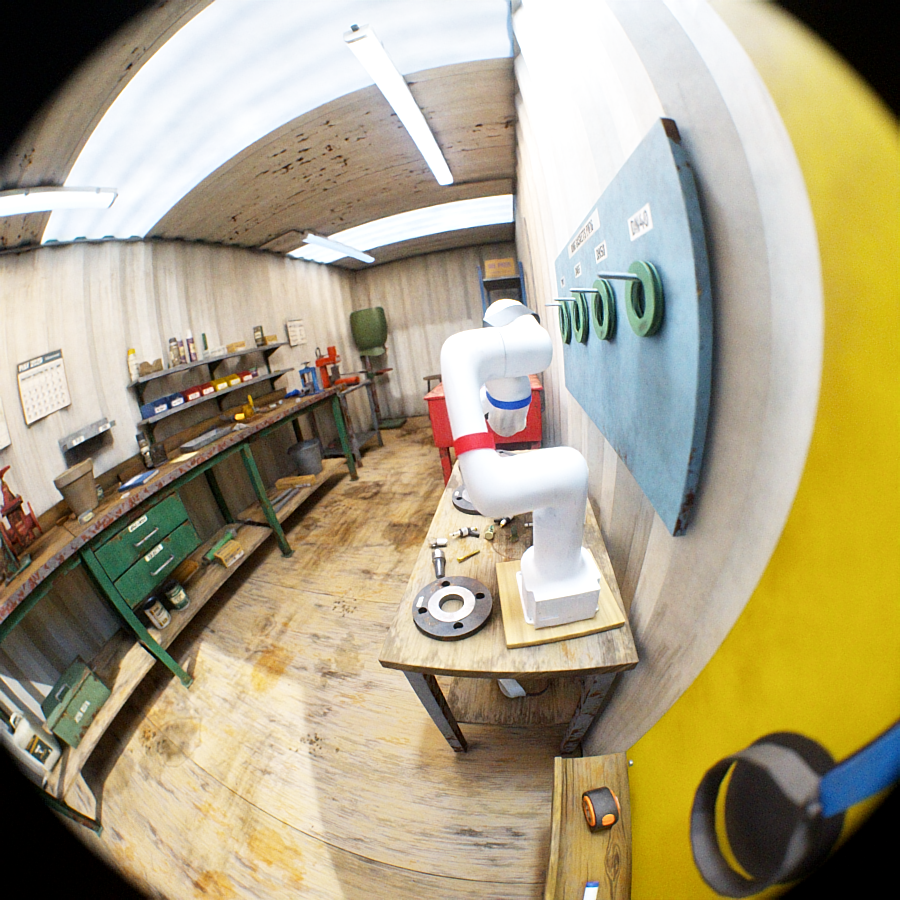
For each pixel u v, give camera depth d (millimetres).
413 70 588
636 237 283
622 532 599
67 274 508
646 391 354
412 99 757
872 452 55
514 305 472
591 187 421
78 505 623
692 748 150
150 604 895
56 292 476
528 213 1478
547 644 436
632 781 236
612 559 647
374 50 398
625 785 244
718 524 256
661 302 261
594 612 447
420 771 656
